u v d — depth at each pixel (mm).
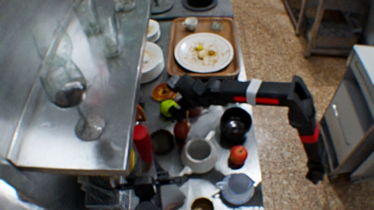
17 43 530
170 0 1594
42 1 620
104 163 509
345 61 2426
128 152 531
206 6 1682
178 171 983
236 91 725
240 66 1203
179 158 1012
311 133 712
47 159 520
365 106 1394
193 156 1005
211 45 1306
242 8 2968
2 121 484
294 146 1954
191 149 1017
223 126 981
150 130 1090
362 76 1252
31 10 573
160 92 1175
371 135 1277
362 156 1500
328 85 2262
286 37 2648
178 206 909
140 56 669
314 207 1676
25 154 529
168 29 1446
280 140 1992
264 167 1881
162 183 693
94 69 656
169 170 987
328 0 2290
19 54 542
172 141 1046
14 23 508
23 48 557
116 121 563
